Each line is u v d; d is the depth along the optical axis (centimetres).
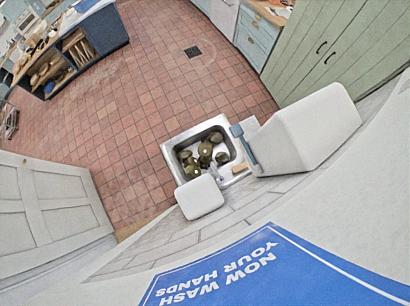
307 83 113.8
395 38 22.8
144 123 179.9
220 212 35.9
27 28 123.8
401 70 29.7
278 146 31.8
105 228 143.8
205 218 37.4
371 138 16.1
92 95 189.0
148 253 27.0
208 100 183.9
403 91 15.8
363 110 38.1
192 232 30.1
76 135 178.9
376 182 8.3
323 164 23.8
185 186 41.4
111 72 194.9
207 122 91.8
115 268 23.0
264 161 42.4
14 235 39.8
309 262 6.9
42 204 77.6
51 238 71.0
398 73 36.2
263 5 106.3
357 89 68.5
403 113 10.9
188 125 178.8
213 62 194.0
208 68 192.2
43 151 175.7
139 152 174.1
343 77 75.6
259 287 7.4
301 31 86.8
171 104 183.5
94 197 154.8
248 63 193.9
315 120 26.2
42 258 52.1
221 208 39.7
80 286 15.9
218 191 41.3
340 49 65.5
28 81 136.0
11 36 114.3
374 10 24.8
